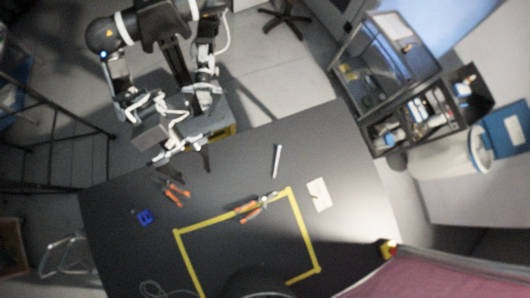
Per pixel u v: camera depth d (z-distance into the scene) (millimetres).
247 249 686
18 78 1609
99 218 724
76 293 1191
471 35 573
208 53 688
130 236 704
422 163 1262
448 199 1023
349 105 1626
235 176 767
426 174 1235
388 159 1473
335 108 838
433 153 1127
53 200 1438
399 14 982
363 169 755
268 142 801
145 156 1542
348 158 772
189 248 691
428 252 480
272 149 793
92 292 1205
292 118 828
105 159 1542
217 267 668
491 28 437
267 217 719
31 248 1290
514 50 353
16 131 1662
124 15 398
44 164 1539
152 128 315
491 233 1049
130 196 751
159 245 695
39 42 2079
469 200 823
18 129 1668
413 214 1315
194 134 1088
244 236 701
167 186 761
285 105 1635
